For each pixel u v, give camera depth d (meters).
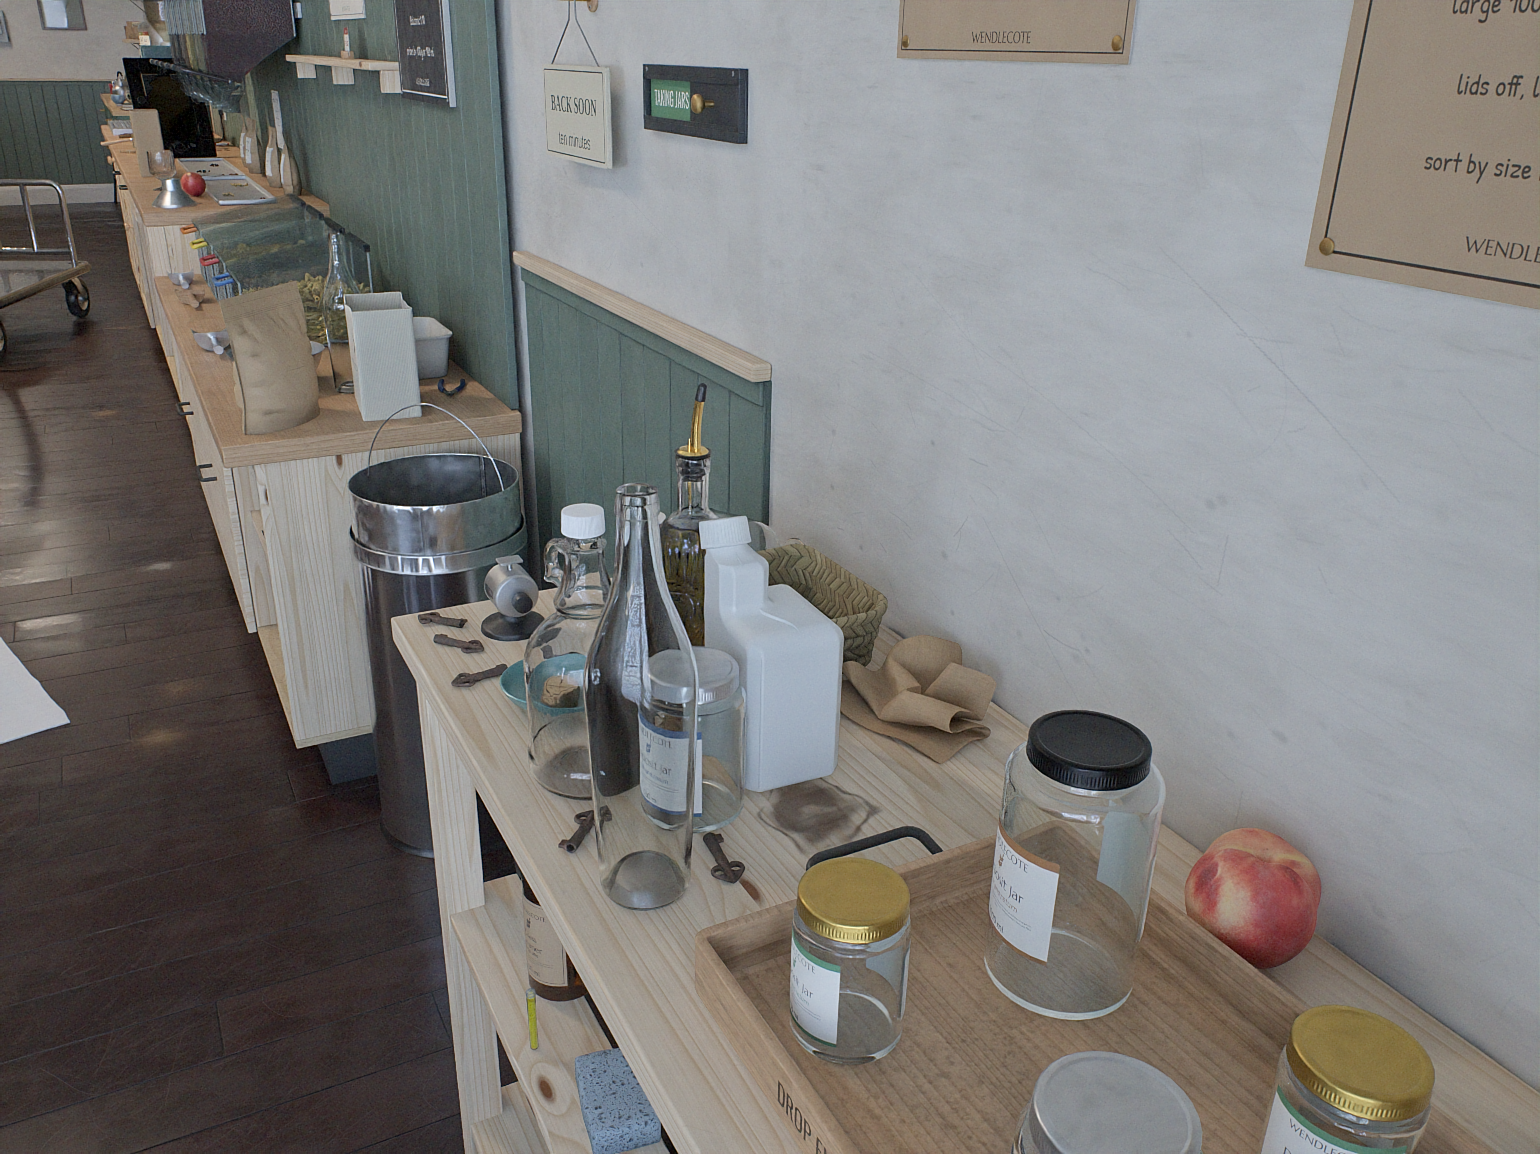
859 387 1.283
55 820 2.319
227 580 3.359
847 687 1.169
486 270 2.323
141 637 3.032
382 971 1.958
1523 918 0.726
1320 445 0.796
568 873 0.906
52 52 10.414
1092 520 1.000
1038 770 0.730
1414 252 0.714
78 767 2.488
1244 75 0.800
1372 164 0.728
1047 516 1.049
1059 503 1.032
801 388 1.393
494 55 2.097
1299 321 0.794
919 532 1.228
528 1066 1.192
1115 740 0.739
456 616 1.308
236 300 2.108
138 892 2.128
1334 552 0.800
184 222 3.573
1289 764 0.862
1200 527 0.898
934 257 1.130
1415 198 0.708
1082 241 0.957
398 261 2.994
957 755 1.067
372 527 2.015
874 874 0.735
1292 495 0.822
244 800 2.391
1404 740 0.777
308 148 3.891
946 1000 0.780
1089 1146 0.525
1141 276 0.908
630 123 1.696
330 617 2.316
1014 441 1.072
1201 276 0.859
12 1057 1.780
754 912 0.799
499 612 1.299
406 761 2.169
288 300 2.230
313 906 2.102
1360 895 0.827
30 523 3.726
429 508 1.982
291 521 2.218
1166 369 0.902
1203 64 0.827
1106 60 0.900
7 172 10.562
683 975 0.809
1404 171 0.711
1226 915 0.793
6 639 3.009
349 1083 1.747
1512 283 0.667
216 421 2.238
